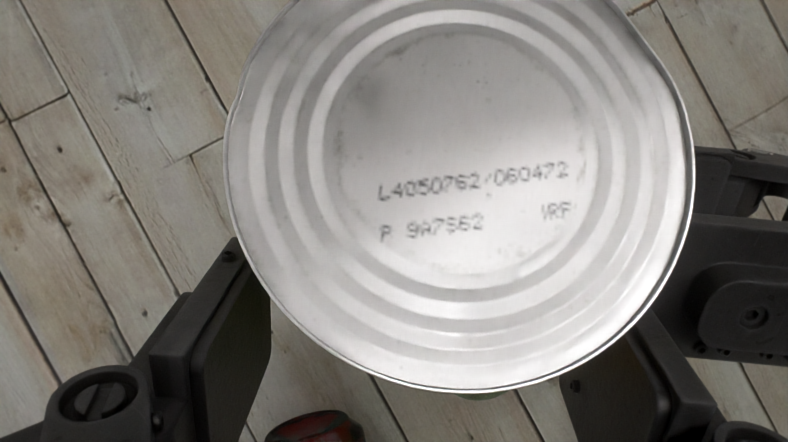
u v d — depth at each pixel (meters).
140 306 0.343
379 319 0.081
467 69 0.089
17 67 0.343
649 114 0.089
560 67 0.090
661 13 0.411
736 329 0.105
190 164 0.354
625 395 0.088
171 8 0.359
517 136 0.087
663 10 0.411
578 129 0.087
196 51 0.359
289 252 0.083
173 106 0.355
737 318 0.104
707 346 0.116
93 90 0.348
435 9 0.090
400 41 0.089
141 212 0.347
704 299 0.104
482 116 0.087
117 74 0.351
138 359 0.085
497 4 0.092
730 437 0.075
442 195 0.085
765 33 0.423
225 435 0.092
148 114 0.352
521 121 0.087
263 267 0.082
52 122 0.343
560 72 0.090
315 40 0.089
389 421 0.361
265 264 0.082
